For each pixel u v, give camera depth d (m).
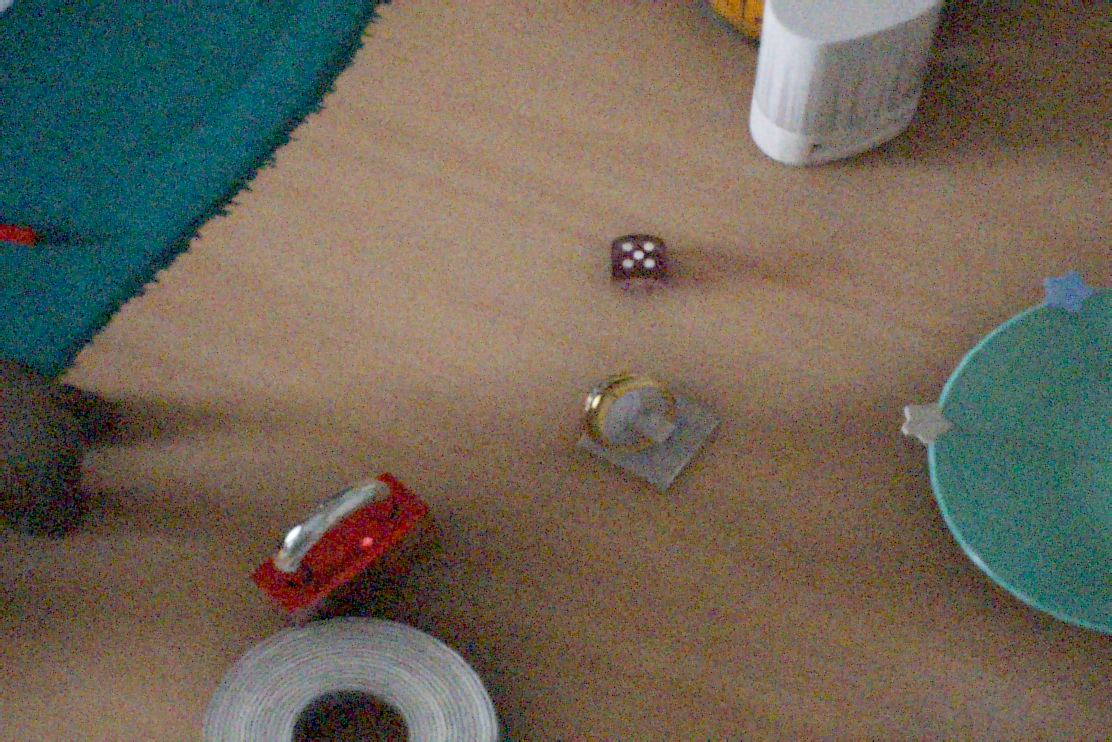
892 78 0.647
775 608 0.657
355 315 0.681
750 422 0.671
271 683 0.633
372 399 0.674
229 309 0.682
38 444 0.618
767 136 0.680
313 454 0.670
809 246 0.684
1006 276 0.681
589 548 0.662
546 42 0.702
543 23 0.704
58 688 0.654
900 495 0.664
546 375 0.675
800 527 0.662
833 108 0.653
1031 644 0.653
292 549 0.597
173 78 0.701
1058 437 0.664
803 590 0.658
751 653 0.653
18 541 0.665
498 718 0.650
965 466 0.656
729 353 0.676
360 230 0.688
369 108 0.698
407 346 0.678
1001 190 0.688
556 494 0.666
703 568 0.660
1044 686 0.650
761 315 0.679
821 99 0.646
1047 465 0.662
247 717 0.631
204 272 0.685
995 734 0.646
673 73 0.699
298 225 0.689
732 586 0.658
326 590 0.621
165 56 0.702
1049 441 0.664
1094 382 0.668
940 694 0.650
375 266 0.685
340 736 0.649
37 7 0.707
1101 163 0.689
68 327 0.681
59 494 0.636
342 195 0.691
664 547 0.662
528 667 0.653
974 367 0.660
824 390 0.673
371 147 0.695
